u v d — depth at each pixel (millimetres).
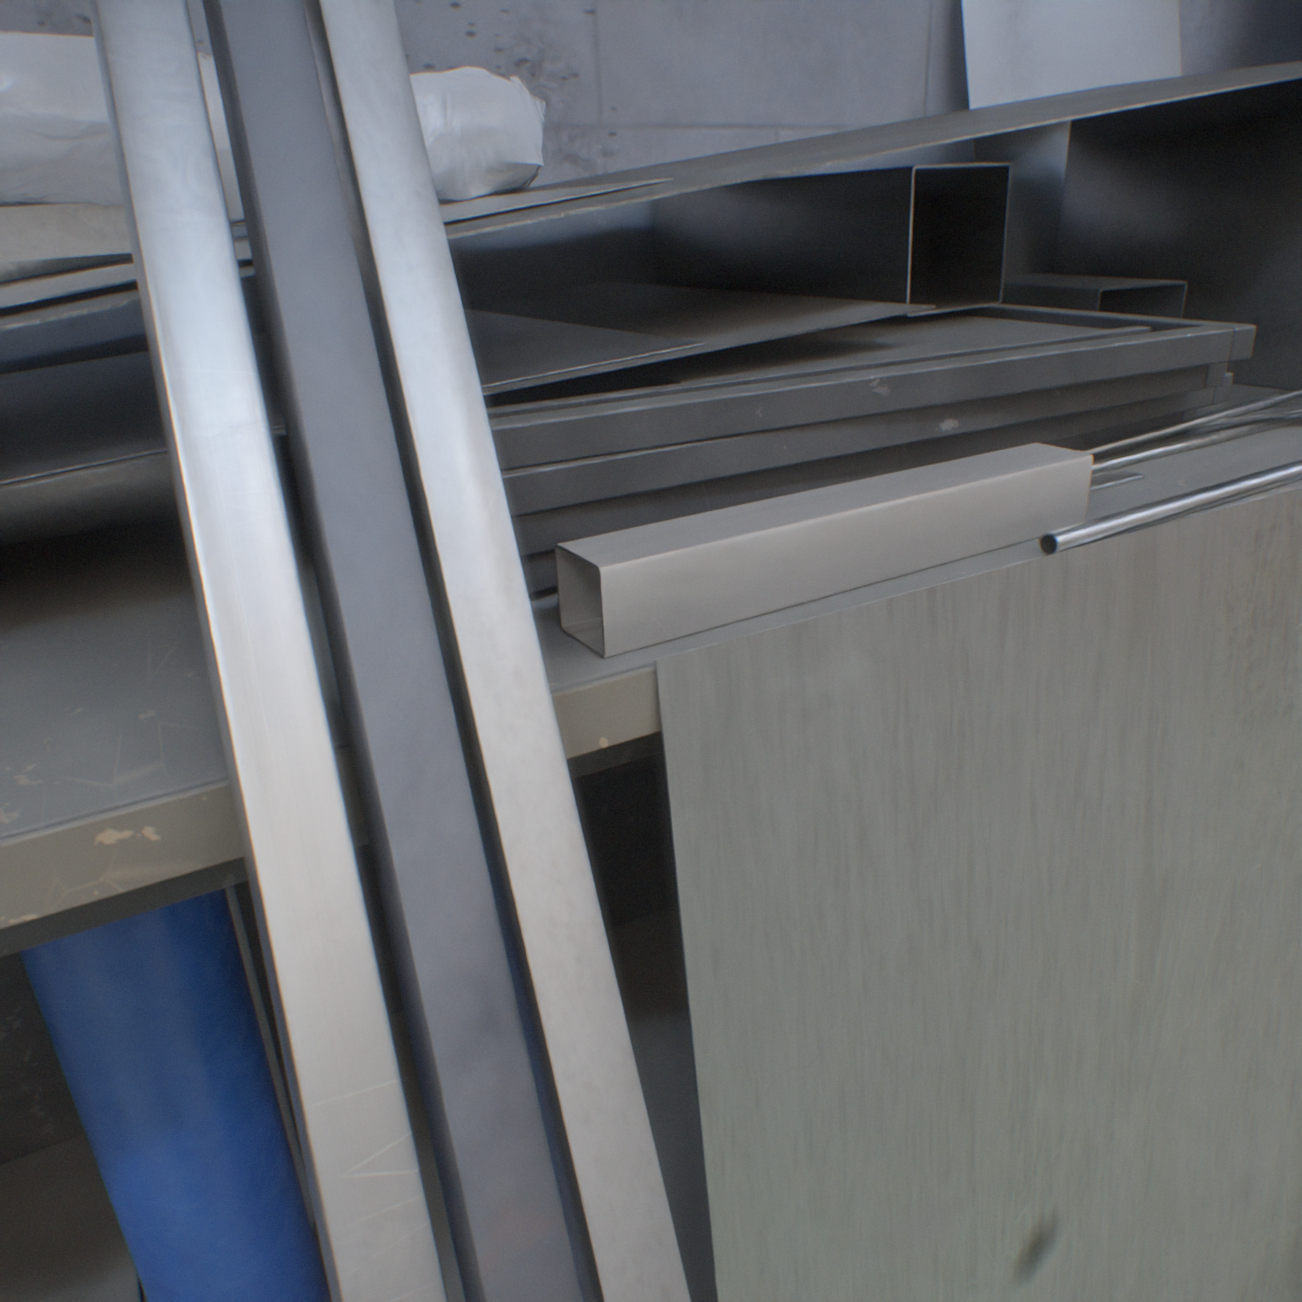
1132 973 618
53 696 397
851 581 468
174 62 339
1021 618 498
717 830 434
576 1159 322
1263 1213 791
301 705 314
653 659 408
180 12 344
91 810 318
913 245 831
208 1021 577
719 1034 461
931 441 557
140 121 330
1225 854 641
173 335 320
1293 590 613
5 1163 949
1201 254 936
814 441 502
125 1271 846
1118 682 547
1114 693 548
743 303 711
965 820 511
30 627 469
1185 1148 703
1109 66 1154
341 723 367
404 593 327
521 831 336
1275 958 705
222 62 350
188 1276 624
